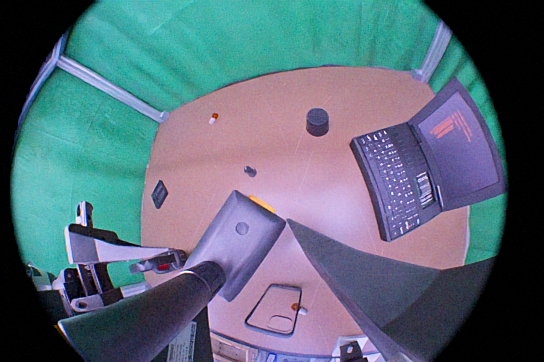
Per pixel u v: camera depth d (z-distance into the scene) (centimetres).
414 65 19.6
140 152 55.8
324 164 32.2
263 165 37.7
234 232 6.0
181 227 44.4
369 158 25.1
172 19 17.5
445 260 13.4
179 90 49.4
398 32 11.8
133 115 49.3
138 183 55.4
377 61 27.0
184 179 47.6
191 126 52.2
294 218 32.5
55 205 16.1
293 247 31.3
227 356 81.1
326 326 23.3
